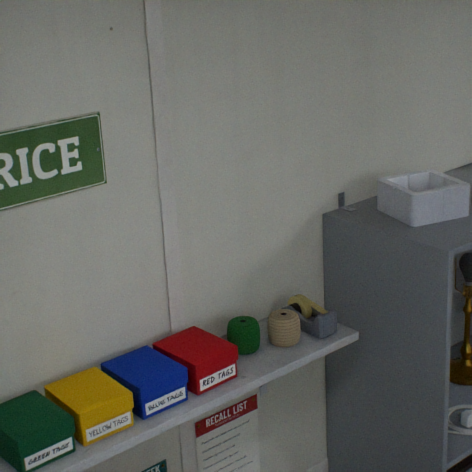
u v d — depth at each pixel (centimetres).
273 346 209.3
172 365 187.2
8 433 165.4
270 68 207.3
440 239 207.8
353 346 232.9
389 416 229.1
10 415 171.4
